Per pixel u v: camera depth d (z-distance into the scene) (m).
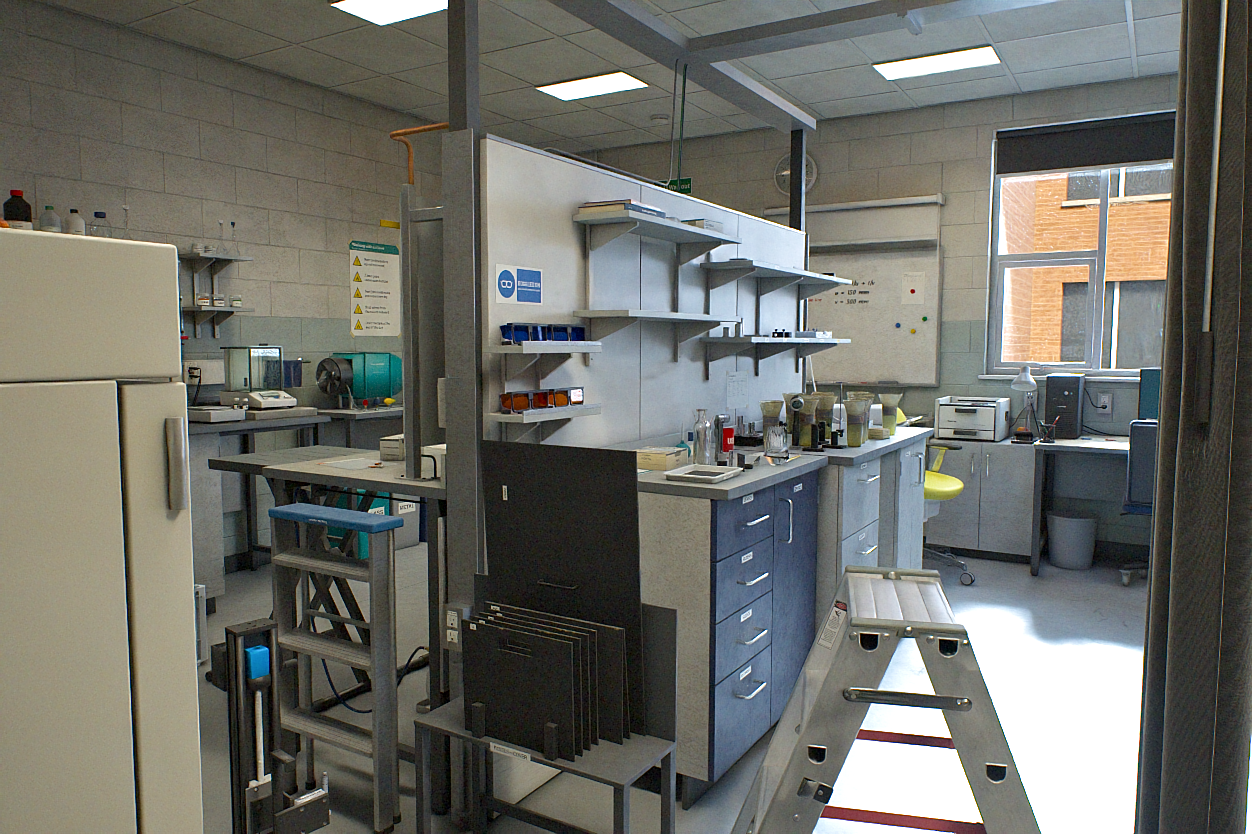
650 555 2.422
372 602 2.224
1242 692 1.645
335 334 5.449
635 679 1.966
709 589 2.334
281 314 5.110
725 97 3.606
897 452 3.606
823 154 6.032
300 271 5.208
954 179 5.603
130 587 0.649
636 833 2.305
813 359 6.151
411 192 2.362
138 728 0.658
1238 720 1.650
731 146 6.380
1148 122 5.059
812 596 2.987
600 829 2.323
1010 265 5.555
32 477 0.586
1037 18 4.136
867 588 1.891
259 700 1.822
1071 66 4.839
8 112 3.869
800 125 4.065
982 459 5.179
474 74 2.185
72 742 0.615
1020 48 4.555
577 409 2.342
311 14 4.105
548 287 2.452
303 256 5.221
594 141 6.674
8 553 0.575
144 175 4.393
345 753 2.750
